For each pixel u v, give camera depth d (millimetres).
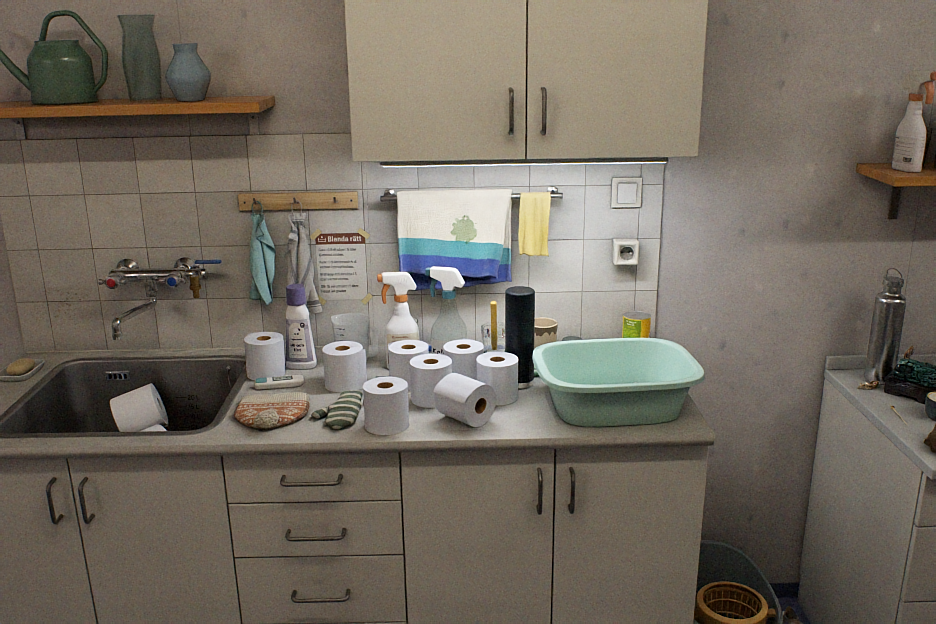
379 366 2334
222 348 2473
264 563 2039
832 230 2410
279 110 2279
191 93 2107
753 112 2304
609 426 1967
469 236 2311
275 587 2061
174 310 2438
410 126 1974
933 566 2070
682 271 2439
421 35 1912
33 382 2257
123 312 2437
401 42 1916
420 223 2294
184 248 2383
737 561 2597
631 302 2456
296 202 2294
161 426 2266
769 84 2282
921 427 2161
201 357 2407
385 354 2417
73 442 1927
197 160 2308
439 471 1971
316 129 2297
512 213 2370
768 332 2502
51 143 2286
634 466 1977
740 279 2450
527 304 2105
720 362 2528
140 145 2292
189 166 2312
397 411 1935
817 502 2604
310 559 2038
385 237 2384
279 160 2312
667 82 1954
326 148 2305
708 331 2497
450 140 1985
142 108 2075
